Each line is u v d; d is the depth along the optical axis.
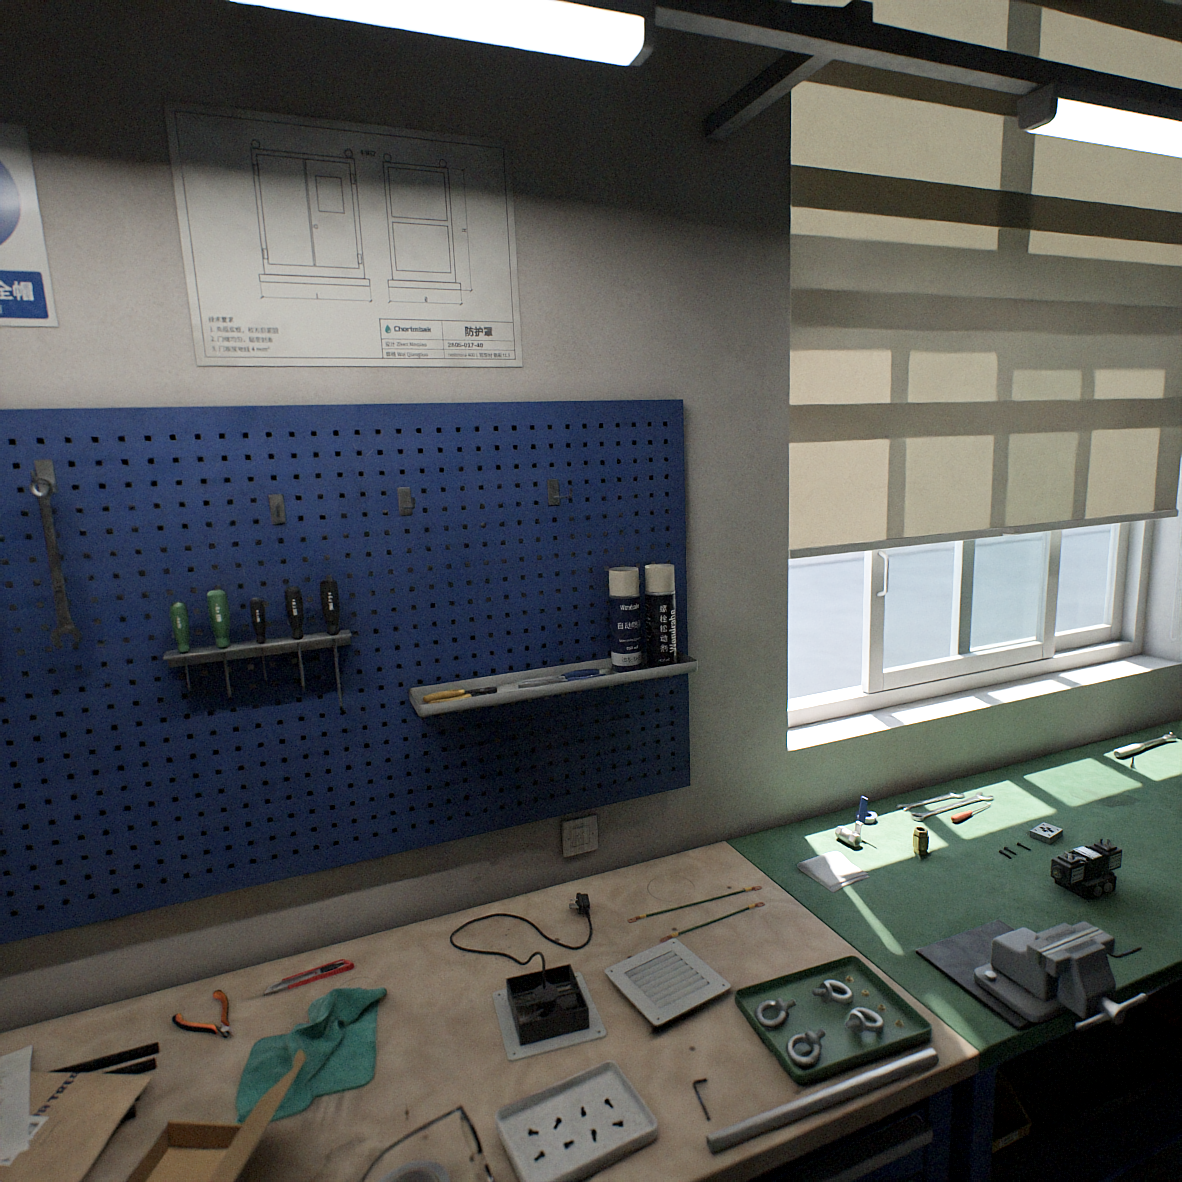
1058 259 2.117
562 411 1.554
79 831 1.331
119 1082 1.191
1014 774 2.189
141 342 1.279
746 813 1.925
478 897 1.673
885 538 2.026
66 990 1.384
